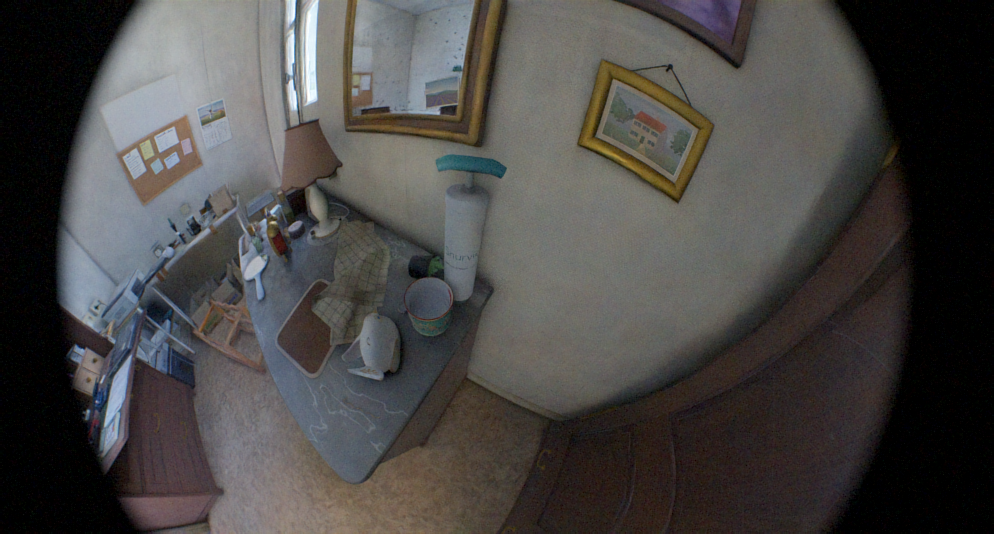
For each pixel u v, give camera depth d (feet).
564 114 0.680
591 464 1.137
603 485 0.809
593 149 0.685
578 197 0.885
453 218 0.855
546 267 1.231
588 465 1.160
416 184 1.344
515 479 2.129
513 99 0.736
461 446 2.498
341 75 0.944
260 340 0.693
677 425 0.621
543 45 0.502
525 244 1.211
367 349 0.788
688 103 0.333
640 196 0.706
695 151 0.409
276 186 4.071
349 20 0.511
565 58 0.507
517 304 1.571
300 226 1.441
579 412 2.408
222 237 2.373
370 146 1.323
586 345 1.459
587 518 0.626
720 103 0.223
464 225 0.865
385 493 1.557
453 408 2.982
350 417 0.669
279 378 0.618
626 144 0.600
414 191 1.395
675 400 0.759
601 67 0.442
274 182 3.921
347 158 1.562
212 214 1.669
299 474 1.109
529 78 0.637
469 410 3.005
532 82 0.645
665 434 0.659
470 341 1.899
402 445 1.064
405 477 1.879
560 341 1.587
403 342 1.061
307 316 0.962
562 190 0.908
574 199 0.902
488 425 2.846
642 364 1.251
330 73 0.954
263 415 1.442
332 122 1.349
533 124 0.776
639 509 0.376
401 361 0.977
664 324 0.960
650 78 0.376
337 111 1.229
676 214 0.632
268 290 0.963
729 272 0.526
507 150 0.918
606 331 1.269
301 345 0.817
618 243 0.898
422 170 1.243
